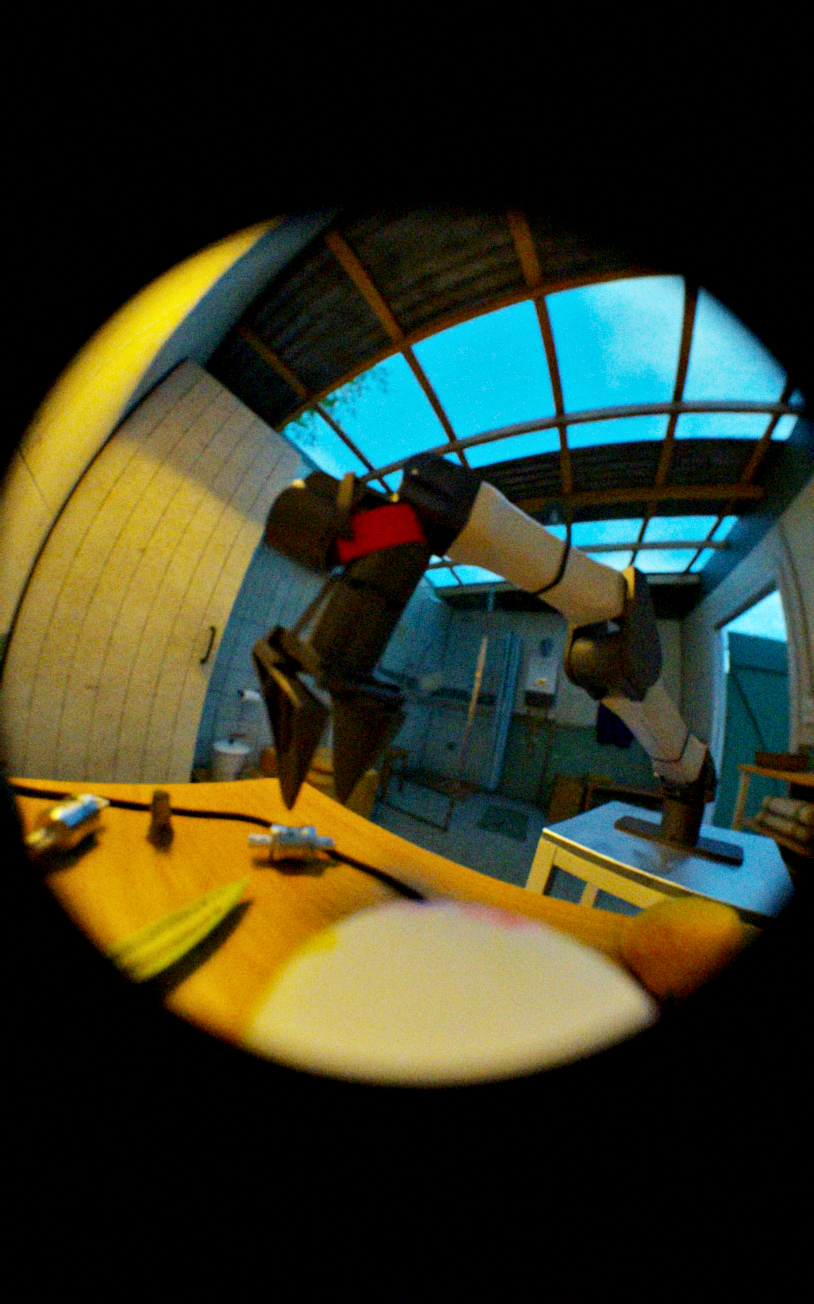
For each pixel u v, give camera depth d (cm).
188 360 51.7
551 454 135.1
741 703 142.0
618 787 203.0
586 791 235.6
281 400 115.4
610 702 26.3
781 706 125.4
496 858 143.6
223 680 127.7
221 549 82.2
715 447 90.0
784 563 82.5
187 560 72.2
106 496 46.1
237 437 77.4
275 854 14.1
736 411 60.8
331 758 152.2
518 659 304.5
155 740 65.1
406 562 17.8
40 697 35.5
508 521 20.8
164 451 57.2
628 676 21.0
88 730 46.8
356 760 18.4
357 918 5.7
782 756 57.8
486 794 277.5
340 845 19.5
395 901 14.0
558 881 118.5
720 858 18.7
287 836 15.3
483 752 307.8
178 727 72.4
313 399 106.3
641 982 6.4
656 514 154.5
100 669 50.9
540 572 21.9
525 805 254.5
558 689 288.6
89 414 25.8
